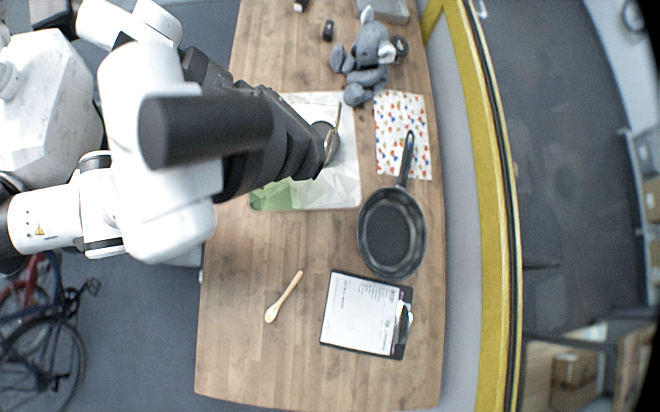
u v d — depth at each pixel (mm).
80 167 312
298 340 599
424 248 585
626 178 1300
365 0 798
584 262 1227
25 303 1163
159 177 144
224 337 610
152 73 143
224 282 639
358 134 697
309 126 306
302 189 672
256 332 609
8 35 250
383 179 667
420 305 593
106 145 626
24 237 288
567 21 1733
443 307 586
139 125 121
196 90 171
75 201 319
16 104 301
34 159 329
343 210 657
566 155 1418
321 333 596
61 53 359
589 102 1503
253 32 794
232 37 1769
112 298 1434
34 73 319
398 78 728
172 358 1345
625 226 1212
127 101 137
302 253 642
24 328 902
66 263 1500
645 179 1117
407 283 607
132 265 1471
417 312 590
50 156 360
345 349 584
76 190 326
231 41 1761
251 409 1266
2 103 296
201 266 1258
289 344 598
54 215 306
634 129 1283
